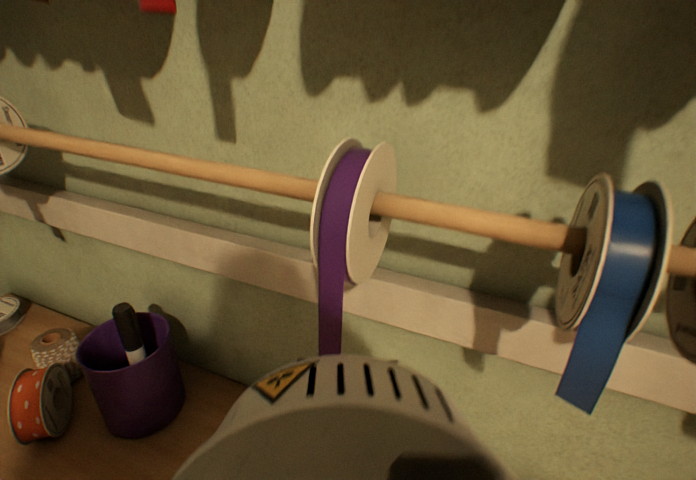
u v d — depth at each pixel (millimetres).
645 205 152
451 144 249
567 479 337
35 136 280
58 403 403
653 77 197
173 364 405
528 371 304
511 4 206
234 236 349
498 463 70
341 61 253
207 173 232
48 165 422
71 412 423
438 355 331
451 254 284
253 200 333
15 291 595
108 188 400
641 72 198
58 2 319
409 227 287
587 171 227
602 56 201
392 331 339
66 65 347
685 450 282
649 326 253
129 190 389
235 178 226
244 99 293
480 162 248
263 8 257
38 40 346
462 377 332
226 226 360
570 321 163
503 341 278
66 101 367
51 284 540
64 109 373
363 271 207
